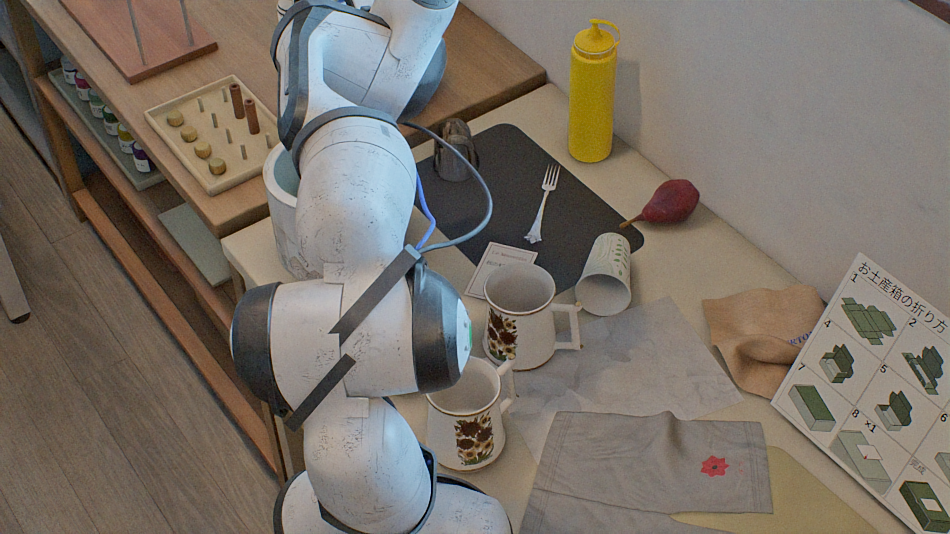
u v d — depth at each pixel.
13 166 3.338
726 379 1.771
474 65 2.253
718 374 1.778
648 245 1.958
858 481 1.620
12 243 3.138
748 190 1.916
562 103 2.203
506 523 1.409
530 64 2.249
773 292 1.857
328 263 1.173
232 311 2.355
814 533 1.592
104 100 2.253
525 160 2.101
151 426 2.733
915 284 1.701
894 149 1.625
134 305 2.980
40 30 2.995
